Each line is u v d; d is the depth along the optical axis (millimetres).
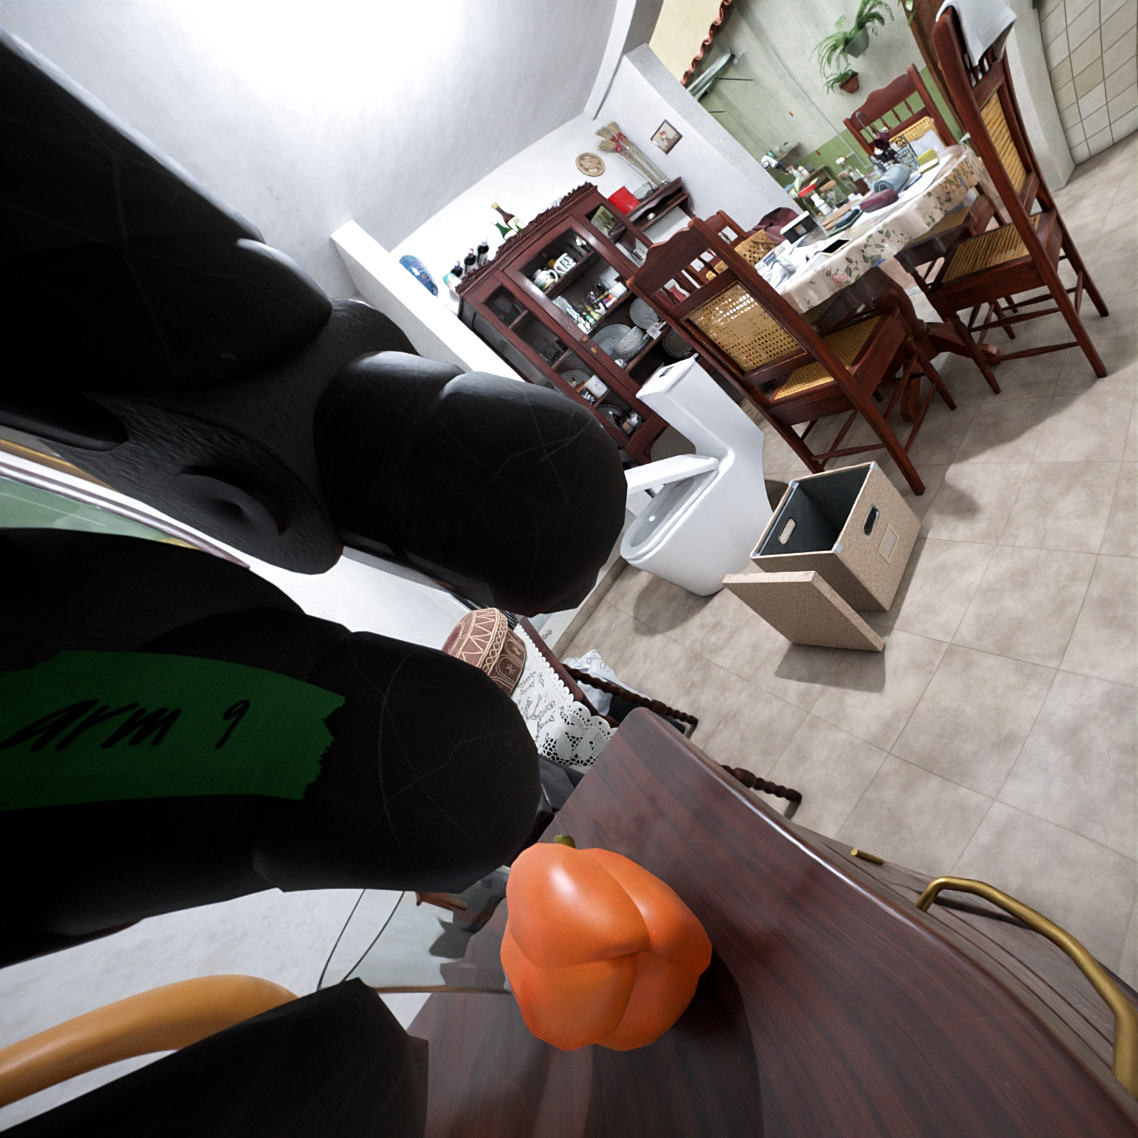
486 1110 179
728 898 181
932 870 846
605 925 132
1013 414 1546
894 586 1448
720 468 2028
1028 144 1161
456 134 1742
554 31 1704
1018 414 1528
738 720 1553
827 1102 109
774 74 4049
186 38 1002
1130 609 885
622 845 244
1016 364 1690
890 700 1222
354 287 2044
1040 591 1099
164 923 358
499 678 1073
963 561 1340
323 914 416
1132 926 575
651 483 1888
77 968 327
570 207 2223
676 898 165
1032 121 2191
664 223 2911
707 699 1725
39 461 834
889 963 123
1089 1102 86
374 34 1218
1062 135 2337
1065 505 1185
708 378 1893
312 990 366
